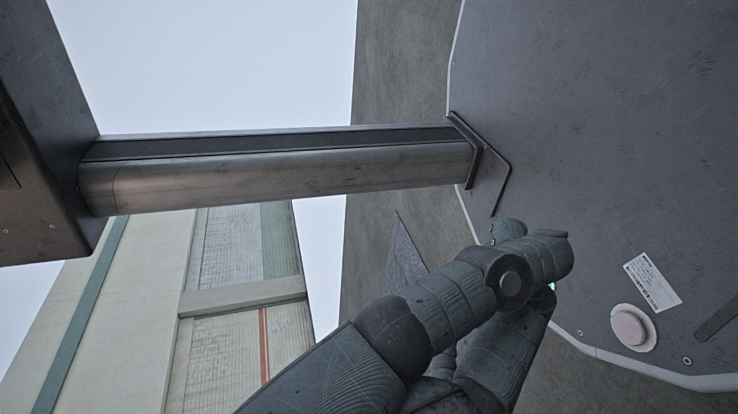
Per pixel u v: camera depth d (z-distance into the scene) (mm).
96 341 6522
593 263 396
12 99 322
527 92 469
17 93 329
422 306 89
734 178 269
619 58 346
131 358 6336
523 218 500
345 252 3135
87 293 7254
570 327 436
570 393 775
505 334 102
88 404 5686
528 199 486
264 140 517
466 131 607
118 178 431
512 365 95
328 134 553
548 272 102
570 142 411
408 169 549
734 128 266
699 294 299
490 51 536
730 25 263
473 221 625
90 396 5781
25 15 352
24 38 347
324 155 506
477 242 620
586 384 732
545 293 115
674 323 320
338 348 83
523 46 469
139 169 439
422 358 85
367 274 2438
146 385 5998
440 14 1162
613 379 670
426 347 85
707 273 292
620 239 362
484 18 542
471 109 599
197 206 484
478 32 560
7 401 5609
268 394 79
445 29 1140
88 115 460
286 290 7857
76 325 6680
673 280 317
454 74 640
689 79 291
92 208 441
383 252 2026
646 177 332
